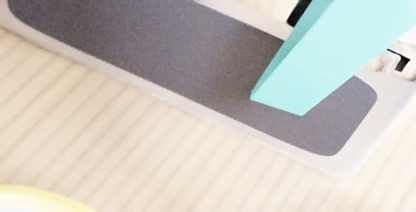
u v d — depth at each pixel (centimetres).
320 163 20.5
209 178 19.7
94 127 19.4
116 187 18.8
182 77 19.2
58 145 18.9
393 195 21.2
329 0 13.4
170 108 20.4
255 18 16.7
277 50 17.3
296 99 16.4
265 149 20.7
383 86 17.2
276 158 20.7
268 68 15.9
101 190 18.6
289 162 20.7
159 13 17.5
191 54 18.3
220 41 17.6
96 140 19.3
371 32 13.9
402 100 17.5
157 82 19.7
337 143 19.4
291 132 19.7
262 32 16.9
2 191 12.4
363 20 13.6
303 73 15.4
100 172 18.8
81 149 19.0
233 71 18.4
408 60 16.5
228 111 19.8
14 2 18.8
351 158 19.8
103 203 18.4
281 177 20.4
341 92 17.8
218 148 20.2
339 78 15.4
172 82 19.5
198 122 20.5
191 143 20.1
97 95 19.9
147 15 17.7
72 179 18.5
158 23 17.8
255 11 16.5
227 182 19.8
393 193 21.2
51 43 19.8
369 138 18.9
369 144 19.2
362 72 17.0
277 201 20.0
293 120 19.2
